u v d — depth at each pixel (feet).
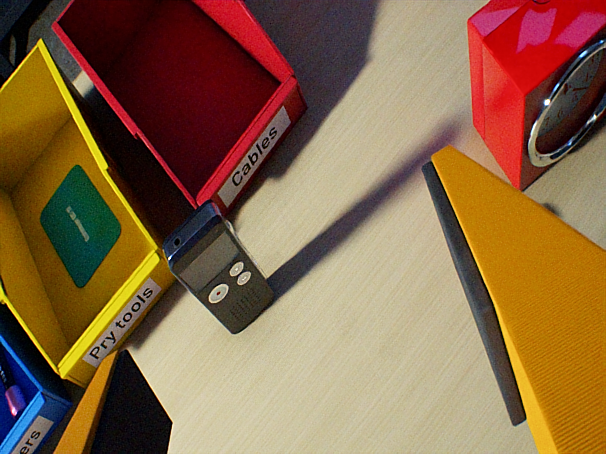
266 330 1.343
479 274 0.222
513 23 1.064
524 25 1.056
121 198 1.327
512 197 0.235
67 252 1.573
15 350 1.318
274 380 1.299
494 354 0.215
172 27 1.735
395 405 1.204
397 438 1.181
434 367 1.205
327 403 1.247
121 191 1.340
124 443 0.301
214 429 1.302
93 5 1.615
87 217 1.590
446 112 1.387
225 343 1.363
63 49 5.773
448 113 1.384
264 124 1.376
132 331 1.446
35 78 1.596
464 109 1.375
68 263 1.559
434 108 1.399
